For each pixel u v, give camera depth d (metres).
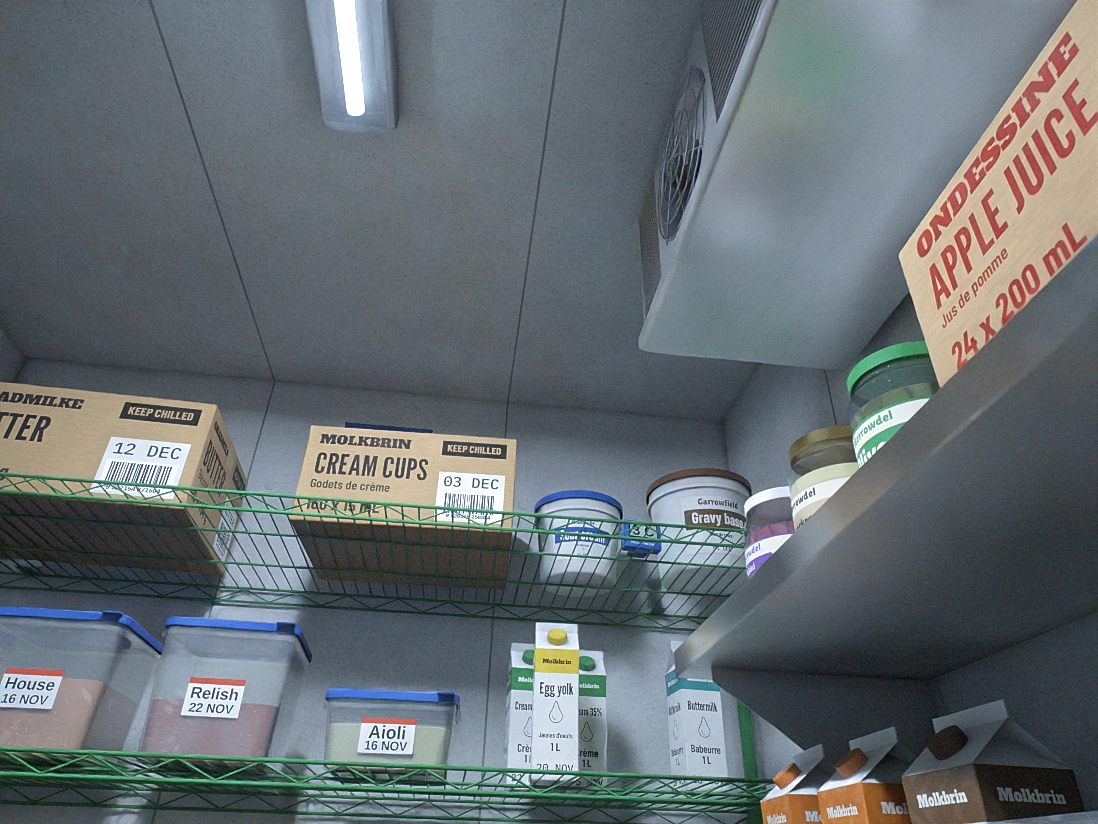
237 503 1.454
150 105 1.121
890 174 0.846
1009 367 0.398
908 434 0.486
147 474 1.181
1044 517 0.532
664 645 1.521
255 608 1.453
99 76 1.082
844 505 0.562
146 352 1.650
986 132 0.460
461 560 1.317
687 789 1.122
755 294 1.020
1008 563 0.606
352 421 1.705
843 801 0.702
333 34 1.020
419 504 1.220
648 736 1.422
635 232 1.315
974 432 0.437
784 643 0.815
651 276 1.150
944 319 0.488
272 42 1.032
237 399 1.696
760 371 1.623
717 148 0.823
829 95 0.764
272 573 1.494
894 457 0.500
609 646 1.505
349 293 1.469
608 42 1.021
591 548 1.375
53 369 1.675
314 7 0.959
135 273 1.435
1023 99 0.429
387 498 1.220
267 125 1.146
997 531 0.554
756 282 1.000
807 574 0.637
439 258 1.381
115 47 1.044
